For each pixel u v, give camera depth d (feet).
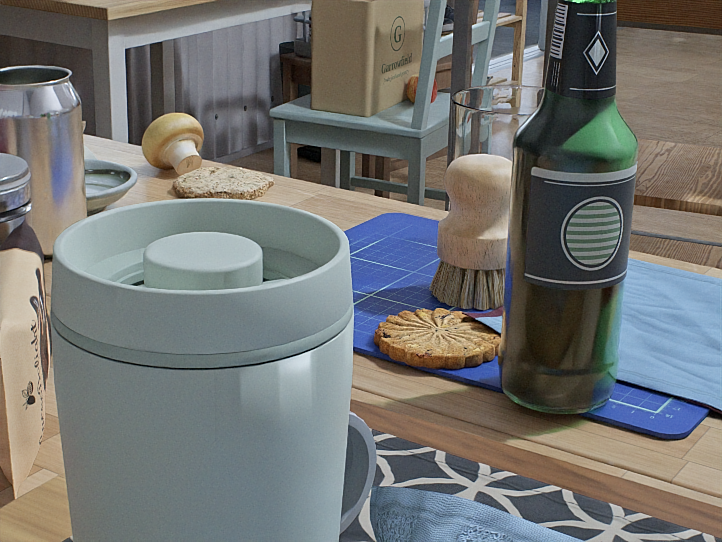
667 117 17.066
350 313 1.128
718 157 9.242
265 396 1.055
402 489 1.514
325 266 1.078
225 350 1.031
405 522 1.480
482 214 2.543
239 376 1.040
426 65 9.924
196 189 3.215
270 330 1.041
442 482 1.762
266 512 1.096
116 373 1.046
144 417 1.050
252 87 14.738
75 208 2.803
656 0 7.955
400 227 3.042
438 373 2.313
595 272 2.063
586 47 1.988
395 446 1.854
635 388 2.261
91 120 12.725
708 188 8.519
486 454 1.844
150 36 9.693
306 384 1.077
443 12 9.817
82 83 12.576
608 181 2.017
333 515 1.172
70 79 12.382
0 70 2.805
